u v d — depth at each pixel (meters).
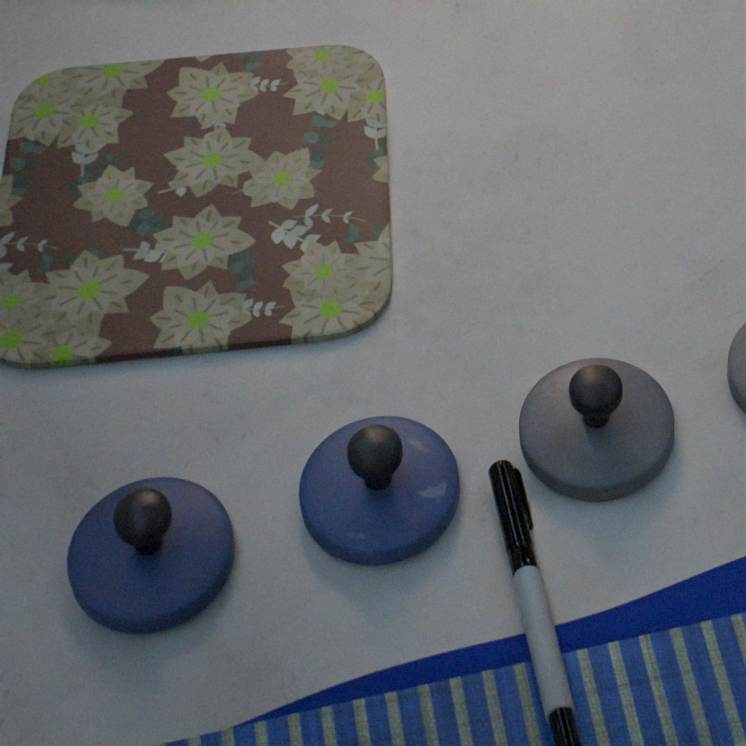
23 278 0.976
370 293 0.968
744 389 0.917
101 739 0.810
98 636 0.843
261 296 0.967
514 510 0.869
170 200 1.011
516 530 0.861
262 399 0.929
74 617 0.849
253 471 0.901
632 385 0.917
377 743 0.805
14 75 1.083
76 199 1.012
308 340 0.951
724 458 0.904
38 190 1.017
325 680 0.828
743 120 1.056
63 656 0.836
